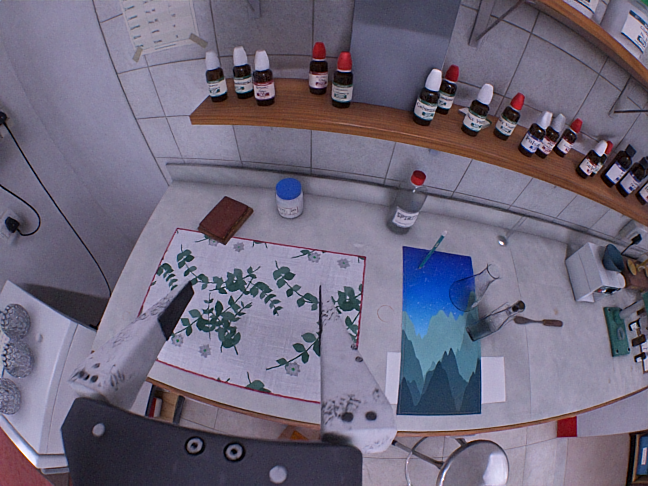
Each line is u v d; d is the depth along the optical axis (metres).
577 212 0.592
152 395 0.787
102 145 0.662
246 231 0.669
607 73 0.254
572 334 0.524
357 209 0.723
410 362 0.505
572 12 0.137
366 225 0.694
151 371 0.462
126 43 0.381
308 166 0.674
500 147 0.376
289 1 0.332
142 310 0.534
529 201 0.617
